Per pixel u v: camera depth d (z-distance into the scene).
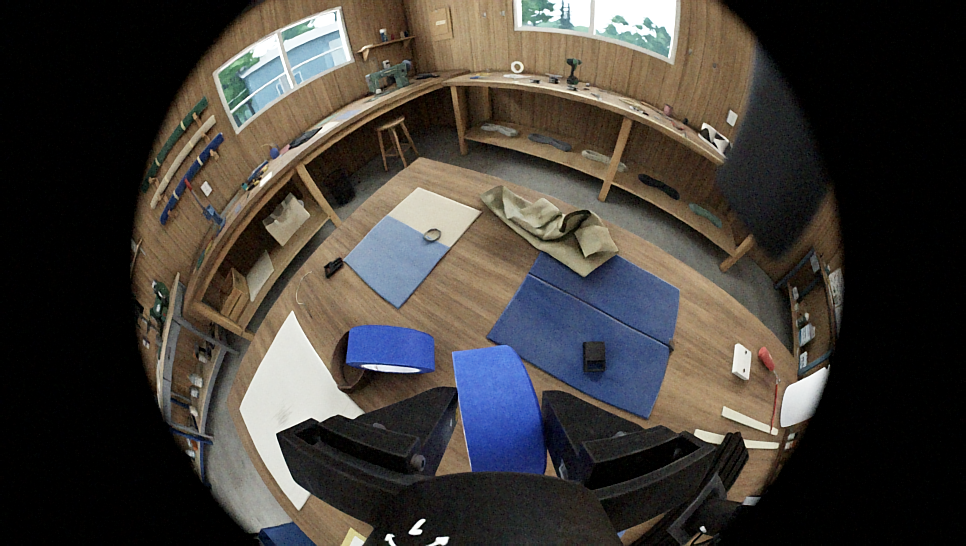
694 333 0.281
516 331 0.322
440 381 0.289
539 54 1.274
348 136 1.807
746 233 1.116
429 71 1.892
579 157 1.578
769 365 0.164
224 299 0.902
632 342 0.293
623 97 1.118
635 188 1.361
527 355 0.302
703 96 0.708
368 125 1.938
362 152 2.079
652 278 0.348
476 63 1.609
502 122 2.011
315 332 0.333
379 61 1.488
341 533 0.109
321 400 0.264
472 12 1.073
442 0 0.980
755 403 0.147
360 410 0.261
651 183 1.350
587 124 1.630
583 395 0.263
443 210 0.469
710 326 0.280
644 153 1.491
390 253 0.416
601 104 0.970
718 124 0.772
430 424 0.075
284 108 1.003
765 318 0.832
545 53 1.241
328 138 1.100
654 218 1.485
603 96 1.053
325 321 0.345
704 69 0.516
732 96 0.482
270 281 1.125
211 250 0.581
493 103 1.961
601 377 0.273
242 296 0.968
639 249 0.387
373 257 0.415
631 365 0.275
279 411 0.237
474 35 1.316
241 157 0.863
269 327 0.336
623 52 0.881
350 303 0.363
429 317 0.343
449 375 0.294
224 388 0.777
